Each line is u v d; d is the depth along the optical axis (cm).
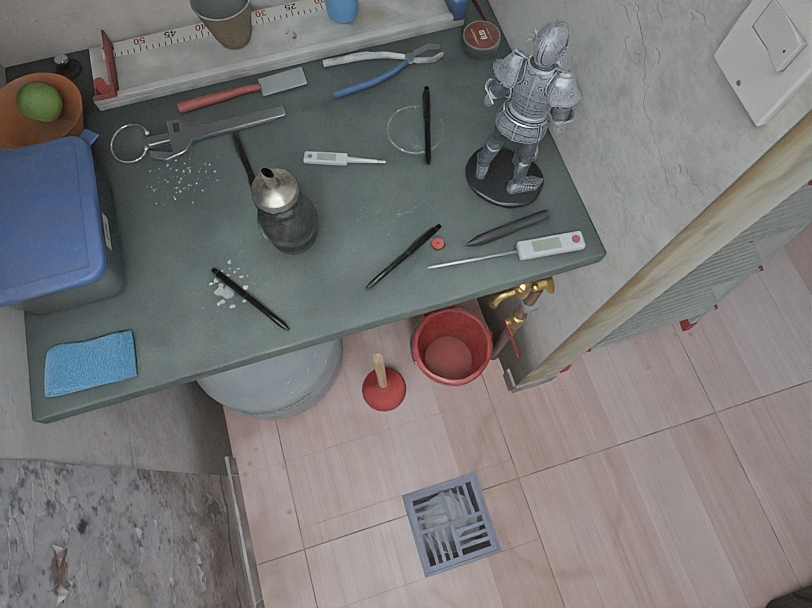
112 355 69.9
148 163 81.2
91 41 87.6
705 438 151.2
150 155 80.6
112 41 88.7
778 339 160.9
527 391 155.3
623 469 148.3
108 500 80.5
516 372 143.6
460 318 148.8
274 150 82.0
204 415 135.3
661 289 85.2
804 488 147.0
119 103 83.8
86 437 79.9
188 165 81.1
